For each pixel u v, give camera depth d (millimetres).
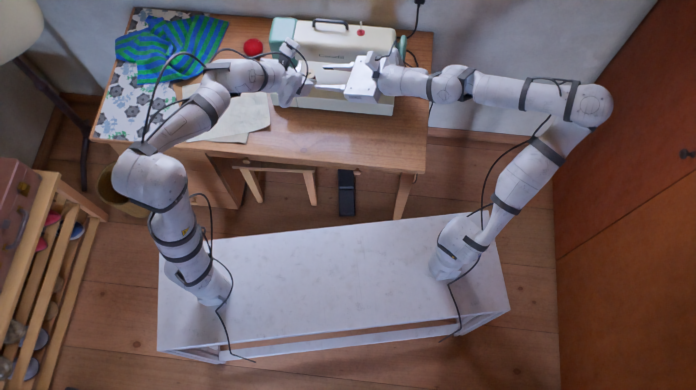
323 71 1668
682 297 1298
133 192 864
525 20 1716
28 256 1810
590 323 1800
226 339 1469
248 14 1843
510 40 1816
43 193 1899
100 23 1987
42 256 2035
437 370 2099
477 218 1599
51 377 2043
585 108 1079
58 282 2162
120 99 1721
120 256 2290
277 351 1999
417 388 2074
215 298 1418
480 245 1220
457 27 1784
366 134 1664
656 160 1481
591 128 1113
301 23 1497
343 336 2153
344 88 1345
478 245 1220
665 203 1415
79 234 2227
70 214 2101
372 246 1568
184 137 973
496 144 2483
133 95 1727
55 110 2500
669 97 1447
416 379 2087
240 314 1495
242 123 1678
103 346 2146
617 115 1753
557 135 1170
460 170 2433
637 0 1582
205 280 1234
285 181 2419
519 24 1736
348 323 1482
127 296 2223
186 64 1736
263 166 1955
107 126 1683
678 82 1410
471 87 1238
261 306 1503
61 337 2093
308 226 2335
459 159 2455
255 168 1958
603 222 1777
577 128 1161
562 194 2186
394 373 2096
